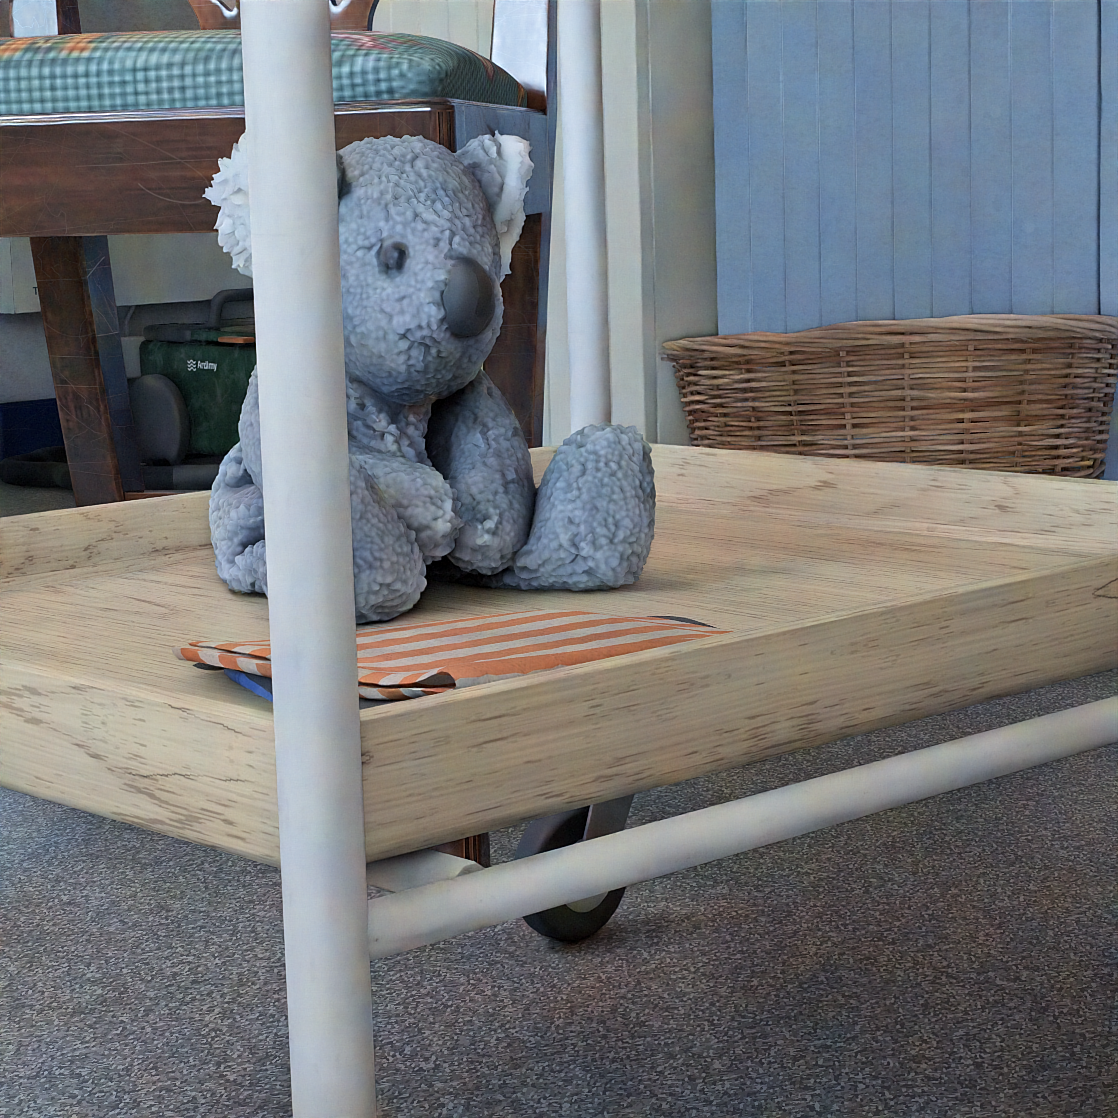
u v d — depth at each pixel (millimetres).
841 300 2635
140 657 947
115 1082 1197
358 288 1030
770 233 2695
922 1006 1269
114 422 1945
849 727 827
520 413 1842
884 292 2593
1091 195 2398
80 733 754
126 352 3811
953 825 1609
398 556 994
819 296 2657
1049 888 1465
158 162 1450
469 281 1021
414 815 704
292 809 657
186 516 1176
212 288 3842
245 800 697
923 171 2538
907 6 2527
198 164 1443
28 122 1469
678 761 773
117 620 1028
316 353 639
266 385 642
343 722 654
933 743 1834
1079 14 2383
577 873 721
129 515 1155
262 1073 1203
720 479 1291
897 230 2571
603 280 1356
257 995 1318
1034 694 1988
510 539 1053
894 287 2585
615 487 1051
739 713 790
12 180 1477
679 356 2222
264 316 639
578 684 742
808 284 2665
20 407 3714
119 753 740
